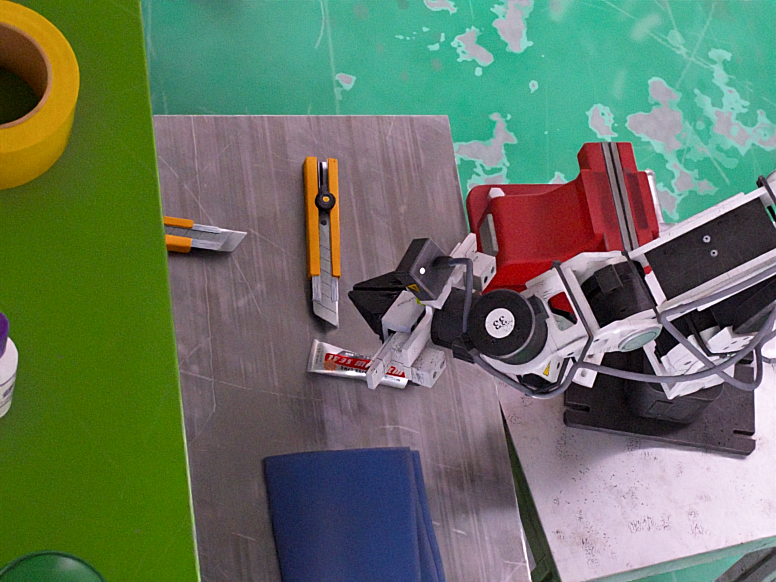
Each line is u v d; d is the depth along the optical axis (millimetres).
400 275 1762
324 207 2031
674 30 3341
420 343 1804
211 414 1923
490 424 1989
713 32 3359
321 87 3120
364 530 1898
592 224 1978
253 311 1985
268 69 3112
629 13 3335
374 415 1964
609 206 1993
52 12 1312
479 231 2055
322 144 2095
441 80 3180
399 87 3155
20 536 1143
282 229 2036
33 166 1235
